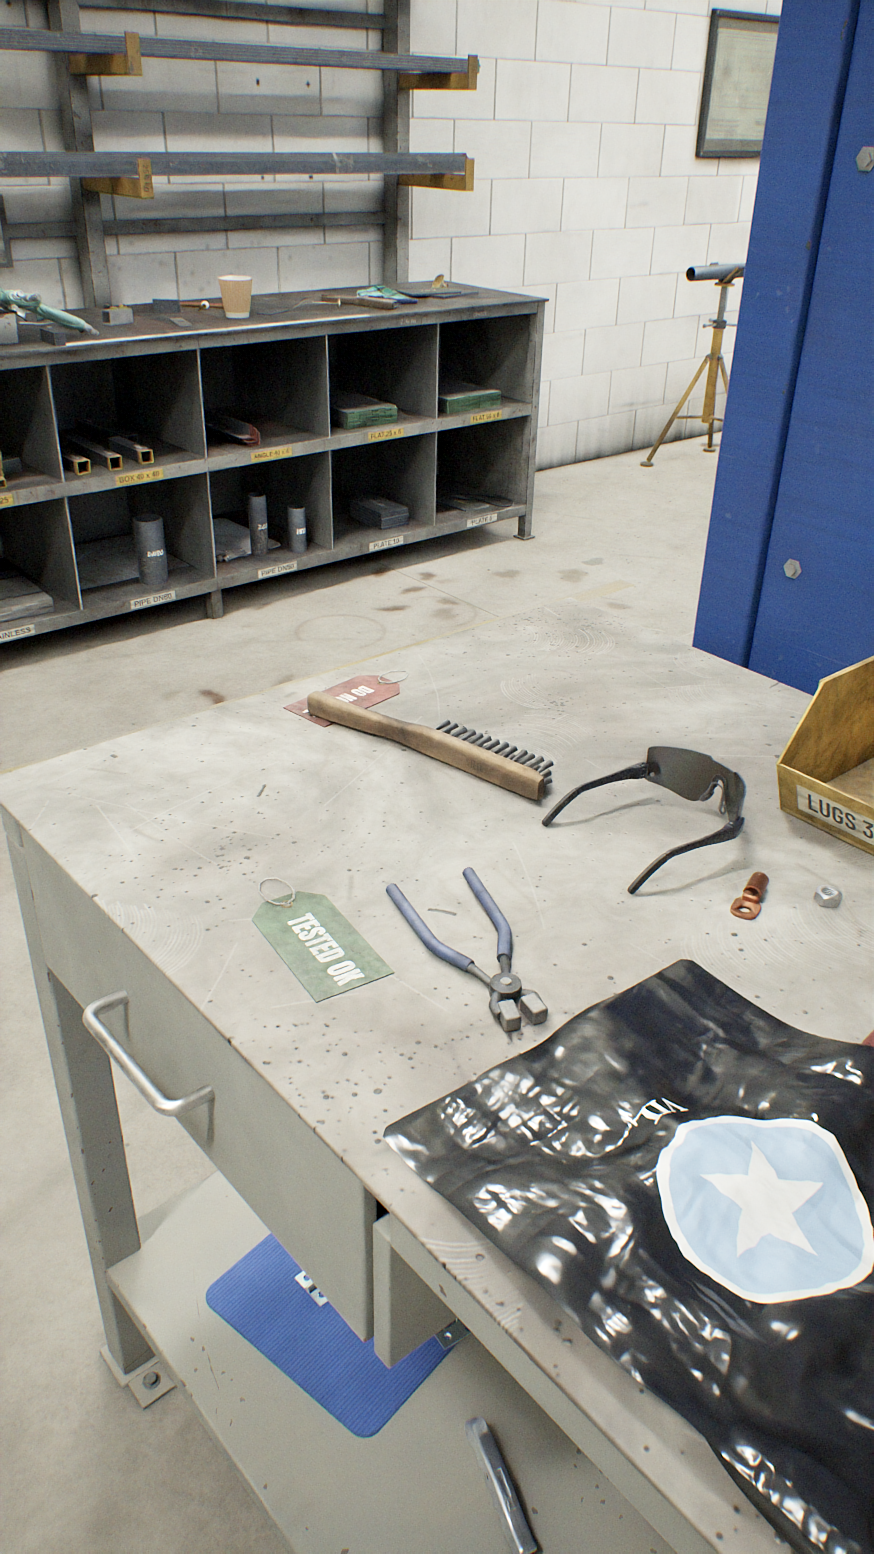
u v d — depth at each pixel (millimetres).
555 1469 1196
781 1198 671
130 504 3976
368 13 3963
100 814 1044
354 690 1276
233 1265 1393
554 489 5130
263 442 3657
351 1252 760
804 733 1046
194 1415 1459
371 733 1182
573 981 858
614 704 1266
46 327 3068
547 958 881
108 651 3492
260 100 3839
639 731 1211
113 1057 901
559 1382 586
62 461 3325
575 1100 740
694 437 6034
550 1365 594
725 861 1002
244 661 3453
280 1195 829
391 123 4119
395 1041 798
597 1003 827
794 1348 583
